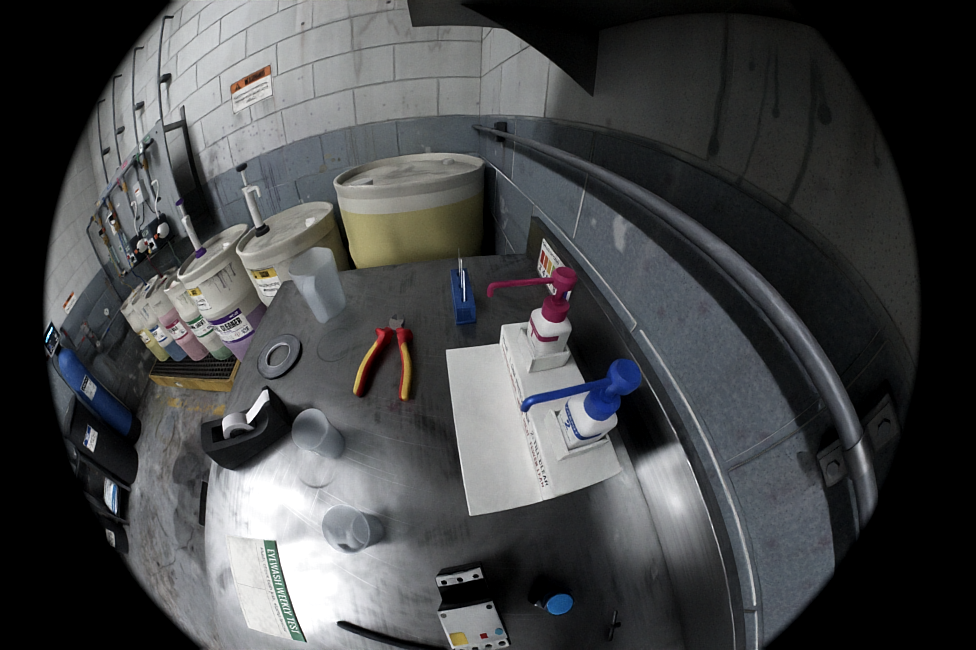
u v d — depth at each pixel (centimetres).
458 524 21.0
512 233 77.5
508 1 13.8
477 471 25.3
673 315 22.0
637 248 26.5
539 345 28.0
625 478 24.0
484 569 17.1
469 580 13.4
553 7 13.9
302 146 88.2
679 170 17.4
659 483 19.7
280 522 16.7
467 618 9.0
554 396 14.8
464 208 78.6
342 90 75.7
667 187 19.7
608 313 31.5
